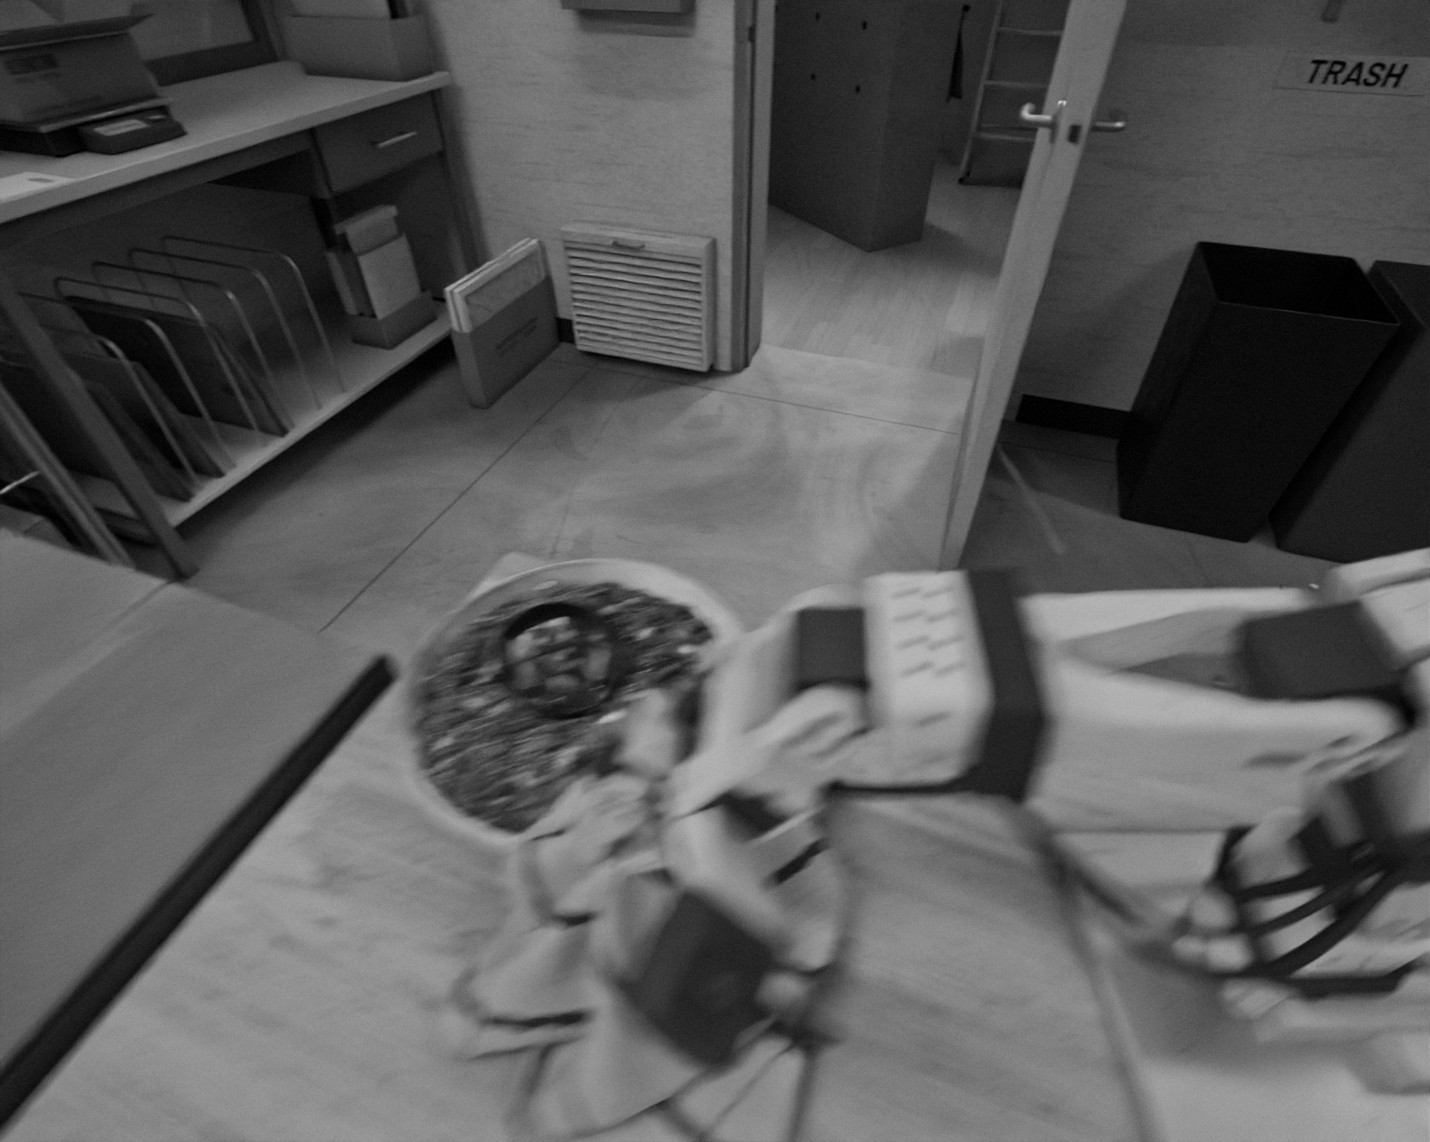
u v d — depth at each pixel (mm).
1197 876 388
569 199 2496
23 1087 339
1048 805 429
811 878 372
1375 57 1618
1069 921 380
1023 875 398
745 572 1908
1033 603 222
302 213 2715
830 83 3416
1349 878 208
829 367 2726
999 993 356
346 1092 327
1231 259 1914
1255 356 1675
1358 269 1782
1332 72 1656
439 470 2249
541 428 2423
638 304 2544
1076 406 2341
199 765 440
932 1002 353
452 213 2690
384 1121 320
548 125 2359
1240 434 1799
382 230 2416
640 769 252
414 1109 323
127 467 1686
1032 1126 317
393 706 482
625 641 427
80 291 2107
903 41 3022
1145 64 1761
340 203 2835
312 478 2221
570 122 2328
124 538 2018
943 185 4394
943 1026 345
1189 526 2004
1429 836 202
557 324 2839
